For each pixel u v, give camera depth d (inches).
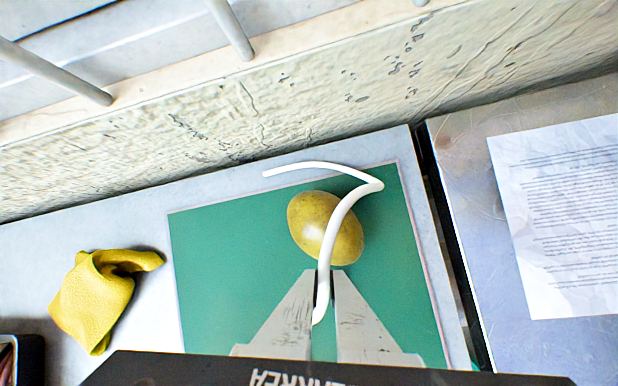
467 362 10.19
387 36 6.30
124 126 8.04
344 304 4.55
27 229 14.84
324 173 11.96
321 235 8.82
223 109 8.21
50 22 6.10
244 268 12.10
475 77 9.56
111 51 6.15
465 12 6.01
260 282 11.89
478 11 6.06
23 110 7.63
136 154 10.38
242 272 12.09
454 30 6.59
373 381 2.35
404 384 2.31
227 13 5.08
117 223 13.77
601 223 9.79
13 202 13.35
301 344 3.52
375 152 11.62
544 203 10.20
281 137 11.73
